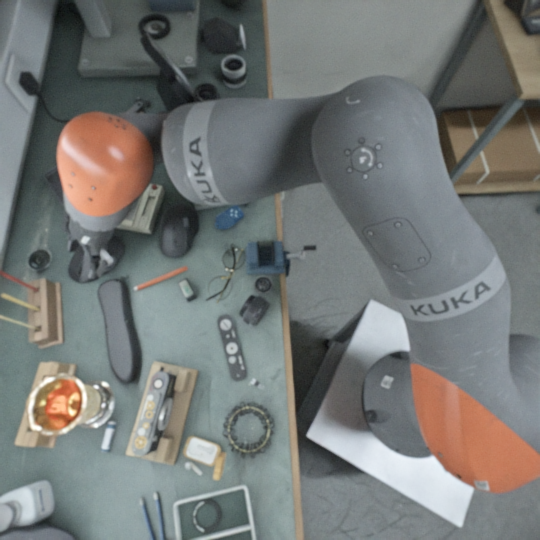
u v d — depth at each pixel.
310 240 1.767
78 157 0.485
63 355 0.732
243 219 0.840
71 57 1.002
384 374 0.820
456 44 1.408
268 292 0.781
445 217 0.365
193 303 0.771
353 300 1.668
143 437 0.597
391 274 0.430
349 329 1.167
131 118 0.572
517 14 1.158
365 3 1.243
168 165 0.463
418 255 0.388
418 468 0.821
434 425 0.481
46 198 0.853
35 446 0.632
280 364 0.731
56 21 1.048
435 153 0.349
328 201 1.841
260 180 0.454
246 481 0.661
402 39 1.376
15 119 0.792
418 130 0.335
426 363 0.473
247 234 0.827
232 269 0.779
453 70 1.467
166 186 0.867
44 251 0.792
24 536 0.552
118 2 1.037
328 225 1.795
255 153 0.432
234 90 0.969
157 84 0.954
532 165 1.565
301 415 1.309
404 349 0.910
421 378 0.490
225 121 0.427
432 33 1.360
